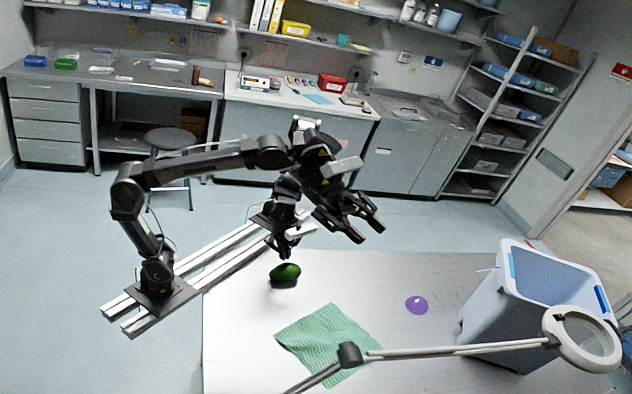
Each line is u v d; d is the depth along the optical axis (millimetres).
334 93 3053
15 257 1873
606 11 2731
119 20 2537
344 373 887
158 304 891
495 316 896
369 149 3010
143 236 765
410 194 3550
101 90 2774
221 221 2629
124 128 2914
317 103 2706
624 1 2560
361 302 1124
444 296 1229
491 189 4023
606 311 841
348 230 652
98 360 1528
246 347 895
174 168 665
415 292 1216
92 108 2347
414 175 3298
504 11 3018
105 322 1710
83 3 2247
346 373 889
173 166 666
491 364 1007
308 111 2674
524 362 952
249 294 1050
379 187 3319
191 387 1544
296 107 2606
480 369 984
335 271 1220
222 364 837
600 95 2823
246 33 2809
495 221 3598
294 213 943
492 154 4060
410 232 3073
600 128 2819
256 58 2967
